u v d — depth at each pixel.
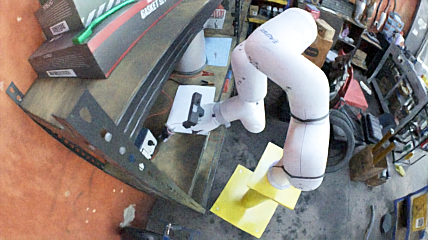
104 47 0.211
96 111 0.151
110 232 0.781
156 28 0.316
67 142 0.488
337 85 0.942
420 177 1.130
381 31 1.633
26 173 0.291
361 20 1.647
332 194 1.338
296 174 0.324
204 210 1.285
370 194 1.253
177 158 0.727
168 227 0.984
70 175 0.509
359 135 1.296
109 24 0.202
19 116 0.261
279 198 0.599
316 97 0.247
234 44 1.159
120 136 0.200
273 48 0.214
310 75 0.217
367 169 1.140
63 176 0.470
